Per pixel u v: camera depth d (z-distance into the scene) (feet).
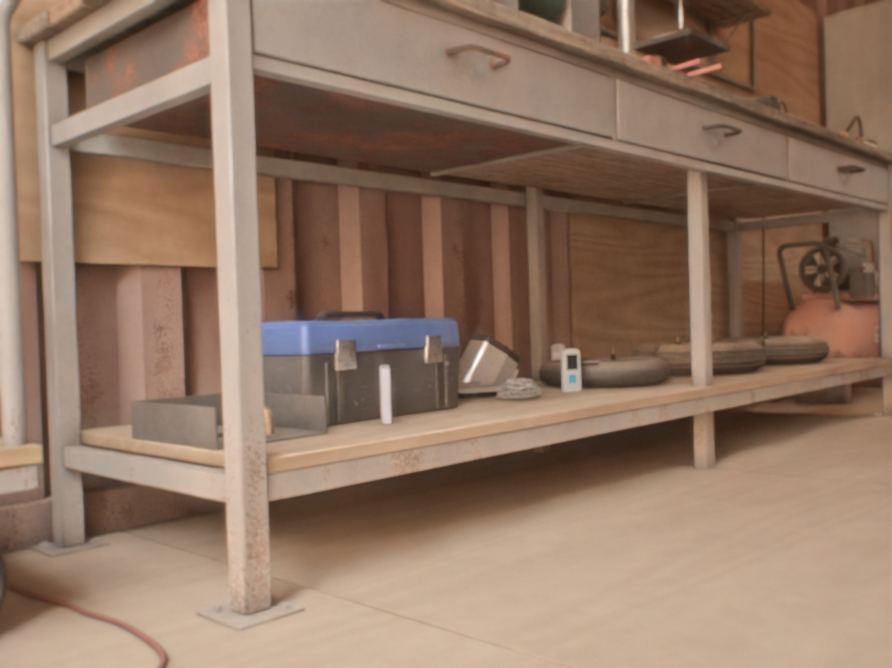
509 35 4.955
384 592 3.922
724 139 6.867
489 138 5.633
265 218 6.125
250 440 3.640
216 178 3.659
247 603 3.622
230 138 3.590
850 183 8.917
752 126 7.242
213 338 6.004
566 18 6.131
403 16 4.331
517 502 5.777
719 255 11.159
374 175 6.627
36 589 4.140
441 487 6.391
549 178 7.300
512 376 6.720
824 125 14.129
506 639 3.294
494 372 6.570
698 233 6.803
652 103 6.071
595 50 5.432
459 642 3.279
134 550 4.824
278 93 4.395
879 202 9.596
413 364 5.337
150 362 5.539
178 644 3.351
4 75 3.342
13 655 3.291
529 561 4.352
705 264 6.821
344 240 6.828
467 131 5.407
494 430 4.810
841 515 5.119
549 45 5.224
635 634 3.304
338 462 4.016
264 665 3.115
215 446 4.024
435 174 6.843
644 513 5.335
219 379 6.034
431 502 5.865
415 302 7.424
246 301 3.633
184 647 3.318
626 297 9.539
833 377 8.546
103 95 4.697
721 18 10.814
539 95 5.131
